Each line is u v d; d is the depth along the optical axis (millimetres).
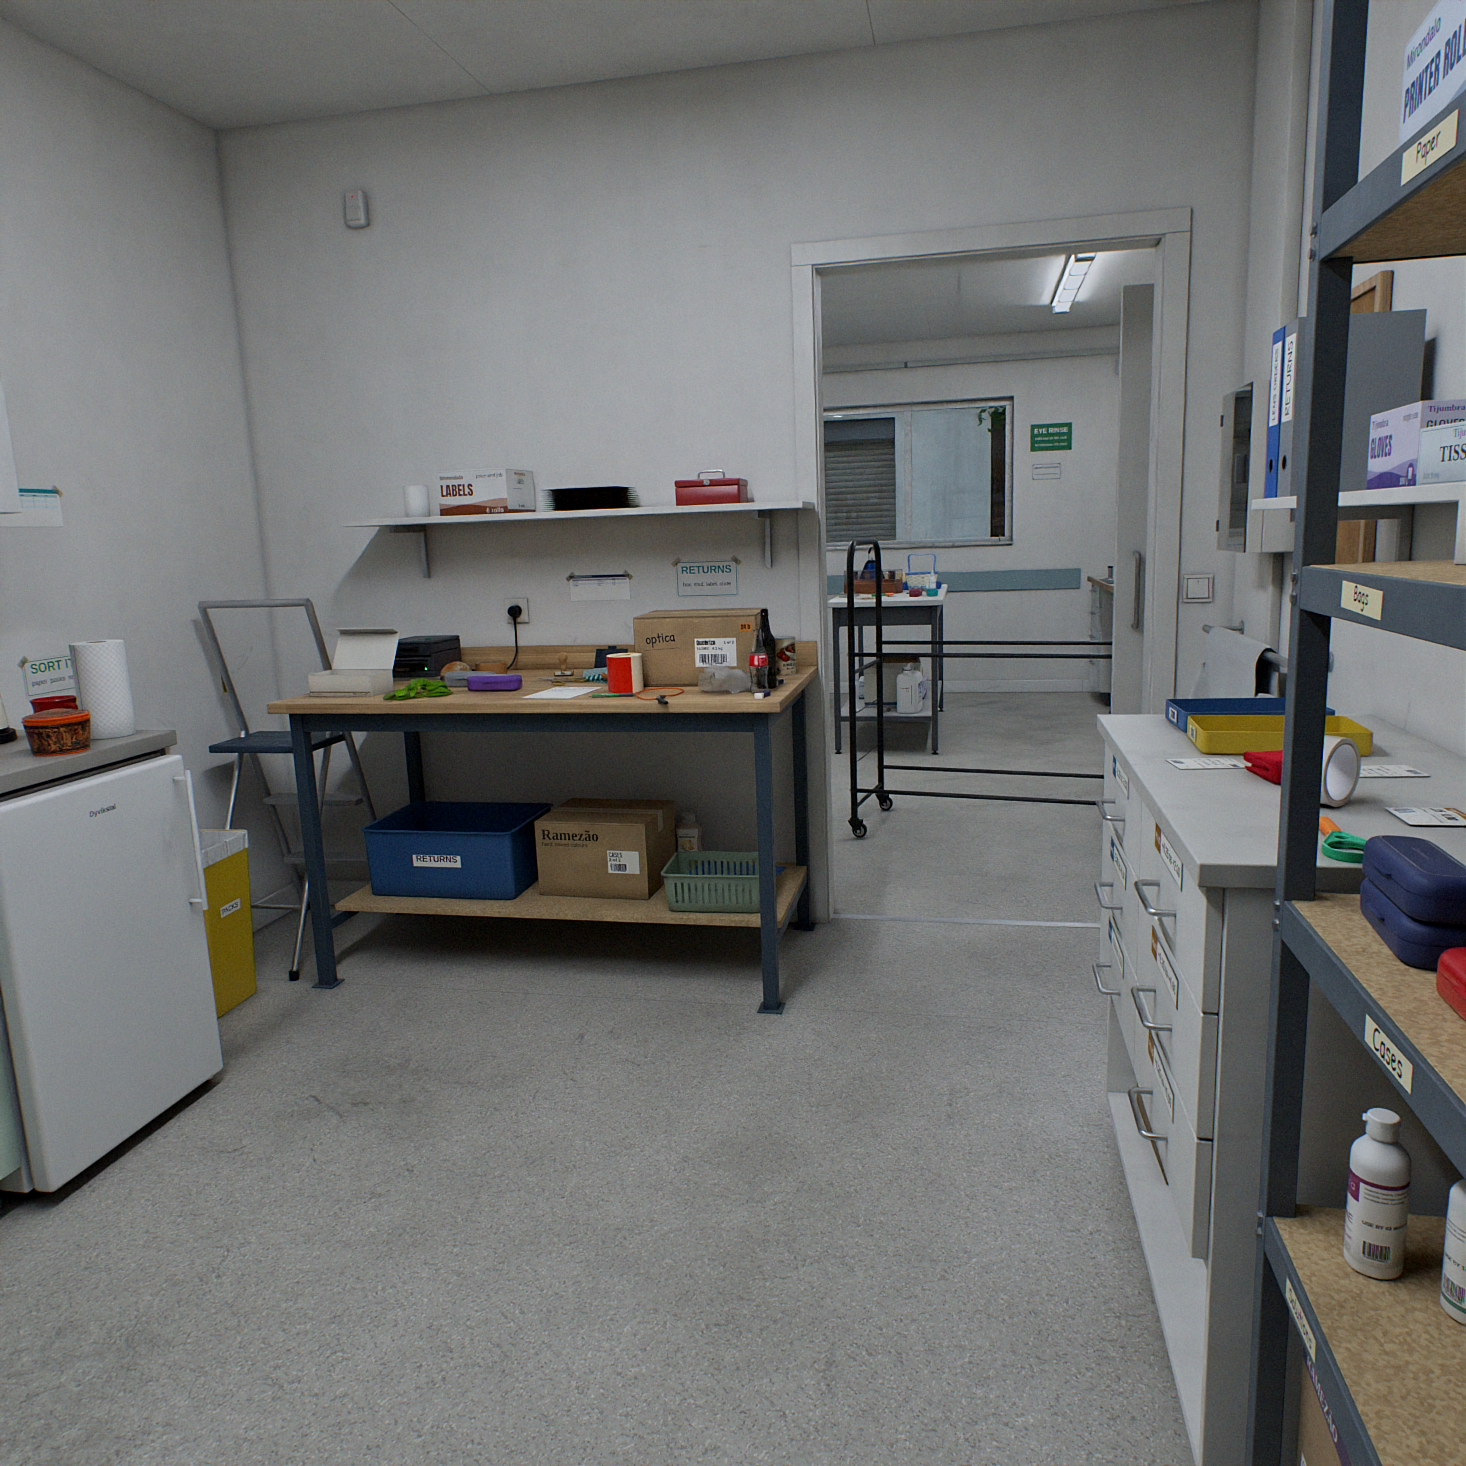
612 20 2962
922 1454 1564
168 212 3412
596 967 3380
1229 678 2759
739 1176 2255
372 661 3323
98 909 2327
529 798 3836
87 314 3098
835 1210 2131
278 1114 2572
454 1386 1722
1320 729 1142
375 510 3757
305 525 3821
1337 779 1499
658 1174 2273
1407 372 1837
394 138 3508
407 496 3544
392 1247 2069
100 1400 1721
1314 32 2483
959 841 4577
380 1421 1659
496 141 3444
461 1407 1680
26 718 2307
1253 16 2966
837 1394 1678
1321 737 1143
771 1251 2017
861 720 6381
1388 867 1040
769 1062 2734
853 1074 2658
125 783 2401
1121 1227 2047
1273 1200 1244
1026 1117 2438
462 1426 1644
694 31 3045
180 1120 2562
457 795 3892
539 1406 1676
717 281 3383
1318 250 1064
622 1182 2250
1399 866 1020
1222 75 3006
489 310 3547
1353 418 1863
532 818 3473
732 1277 1950
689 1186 2227
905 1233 2054
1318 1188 1303
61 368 3009
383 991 3259
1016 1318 1824
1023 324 7759
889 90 3184
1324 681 1133
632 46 3123
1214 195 3063
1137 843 1793
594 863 3337
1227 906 1265
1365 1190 1129
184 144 3481
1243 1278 1343
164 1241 2113
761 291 3361
